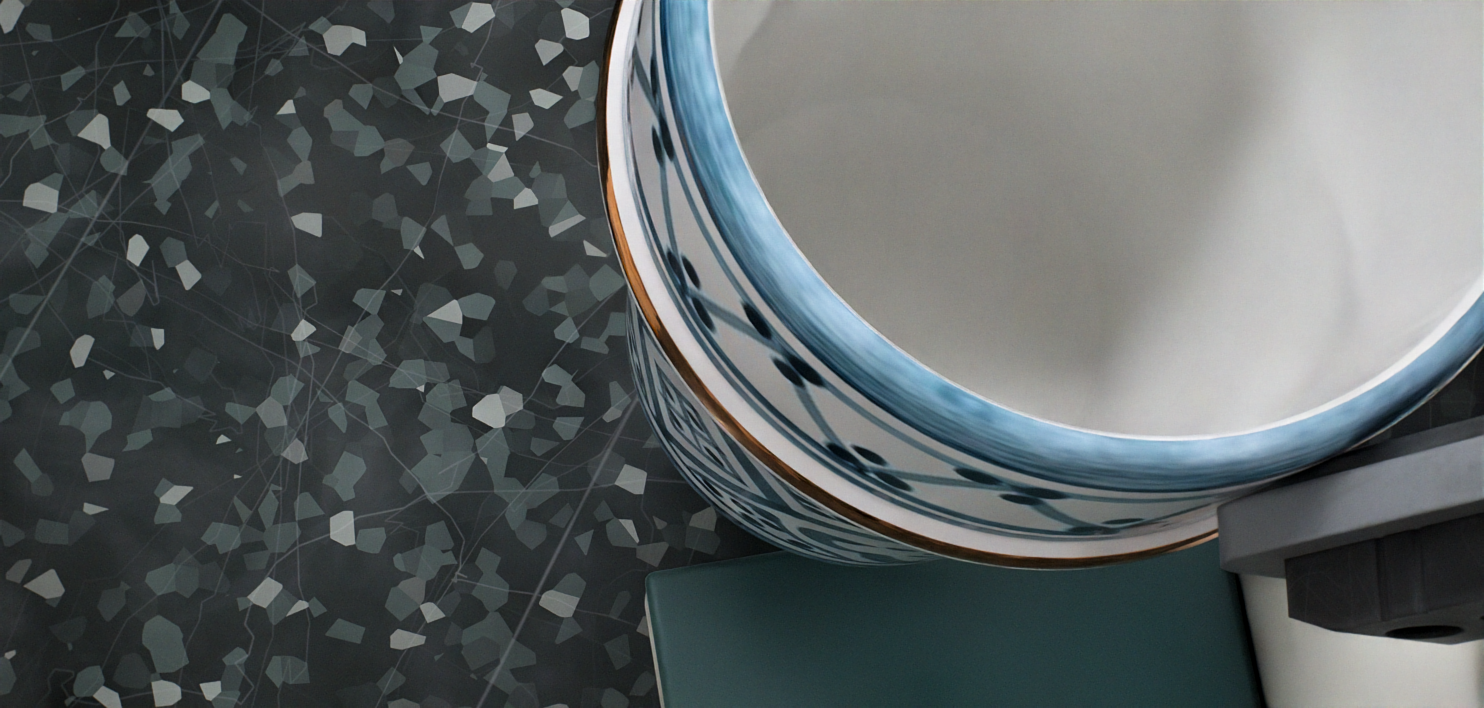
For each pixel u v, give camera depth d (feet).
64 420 1.512
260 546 1.498
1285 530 0.997
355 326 1.519
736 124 1.274
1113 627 1.335
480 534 1.497
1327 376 1.088
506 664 1.484
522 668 1.483
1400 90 1.108
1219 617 1.335
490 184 1.533
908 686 1.331
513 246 1.526
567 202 1.530
